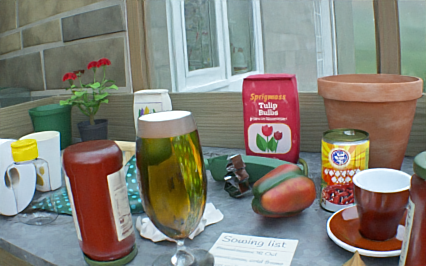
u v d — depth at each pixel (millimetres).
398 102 532
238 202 587
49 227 517
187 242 468
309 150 828
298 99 752
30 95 1294
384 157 568
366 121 553
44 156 645
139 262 422
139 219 499
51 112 951
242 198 602
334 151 494
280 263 401
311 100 802
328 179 511
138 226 495
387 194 372
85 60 1117
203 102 921
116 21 1029
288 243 444
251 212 547
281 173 504
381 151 564
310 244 436
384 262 369
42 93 1256
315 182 640
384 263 367
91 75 1120
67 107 992
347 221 460
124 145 769
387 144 559
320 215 513
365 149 489
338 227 443
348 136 514
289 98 714
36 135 703
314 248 425
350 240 413
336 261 390
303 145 832
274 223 504
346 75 704
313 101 800
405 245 284
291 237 459
